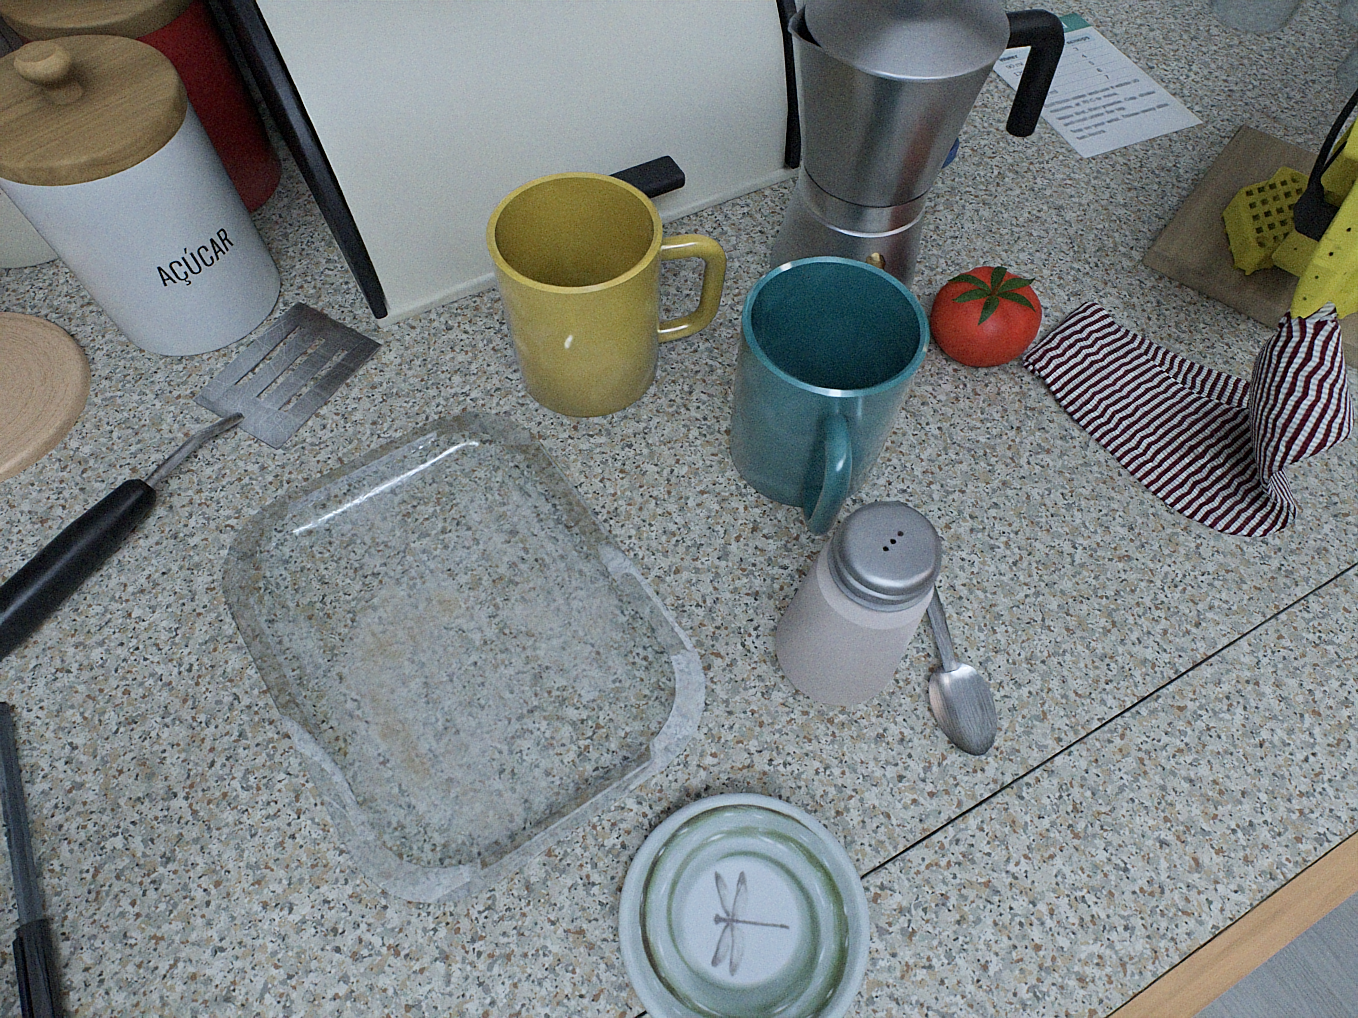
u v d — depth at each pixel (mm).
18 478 425
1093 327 472
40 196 367
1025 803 357
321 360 461
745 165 522
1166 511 429
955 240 521
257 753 361
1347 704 381
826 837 327
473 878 339
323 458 434
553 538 414
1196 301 500
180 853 341
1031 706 378
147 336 448
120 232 387
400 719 369
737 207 531
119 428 441
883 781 361
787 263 372
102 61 385
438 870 340
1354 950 1154
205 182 405
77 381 445
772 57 483
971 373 470
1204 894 341
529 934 329
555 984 321
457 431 444
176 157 384
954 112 374
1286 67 615
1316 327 351
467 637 389
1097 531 422
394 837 346
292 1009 315
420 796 354
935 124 375
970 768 364
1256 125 582
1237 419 446
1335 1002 1124
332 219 422
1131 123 579
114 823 346
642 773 360
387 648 385
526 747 365
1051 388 457
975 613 399
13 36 487
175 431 440
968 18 360
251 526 414
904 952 329
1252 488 431
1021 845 349
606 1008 318
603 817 351
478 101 428
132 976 319
